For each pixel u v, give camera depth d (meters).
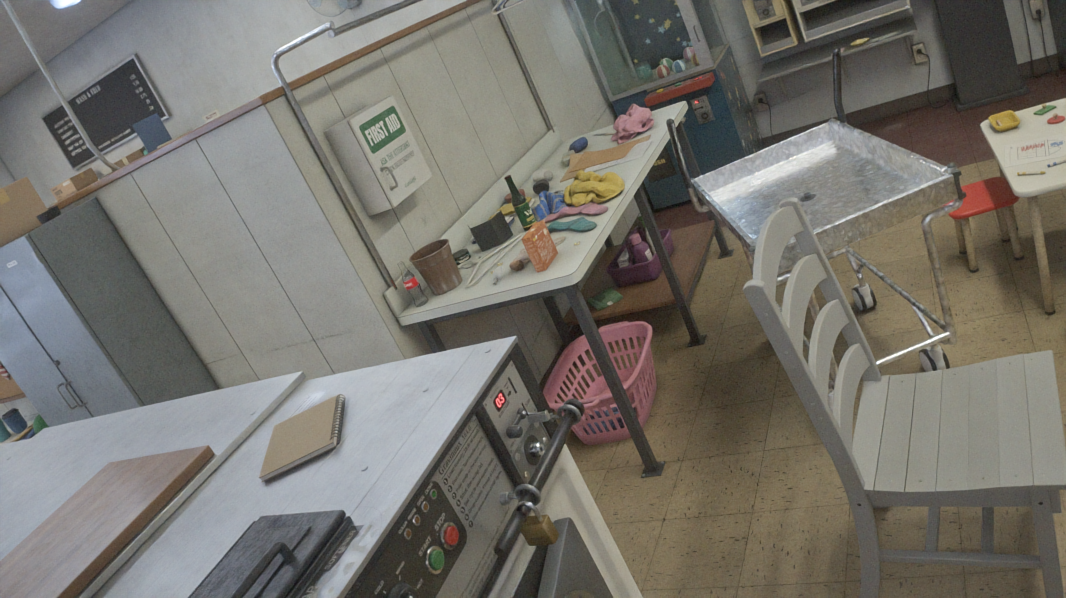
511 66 4.060
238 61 6.723
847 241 2.236
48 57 7.339
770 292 1.636
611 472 2.987
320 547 0.839
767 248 1.692
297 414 1.215
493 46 3.936
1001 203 2.927
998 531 1.998
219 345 3.216
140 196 2.938
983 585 1.879
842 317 1.956
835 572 2.126
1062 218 3.160
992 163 3.881
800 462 2.584
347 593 0.785
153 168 2.839
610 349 3.883
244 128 2.597
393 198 2.798
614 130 4.074
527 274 2.673
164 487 1.120
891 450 1.806
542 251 2.636
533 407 1.162
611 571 1.290
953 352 2.729
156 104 7.255
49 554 1.079
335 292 2.830
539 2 4.525
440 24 3.547
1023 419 1.687
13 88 7.880
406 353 2.892
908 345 2.881
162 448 1.334
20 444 1.853
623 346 3.493
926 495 1.659
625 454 3.052
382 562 0.845
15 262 2.848
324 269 2.792
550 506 1.179
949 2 4.418
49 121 7.882
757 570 2.256
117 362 2.973
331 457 1.056
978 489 1.588
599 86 5.052
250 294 2.993
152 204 2.937
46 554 1.084
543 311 3.829
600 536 1.267
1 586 1.050
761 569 2.253
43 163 8.294
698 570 2.356
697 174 4.099
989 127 3.035
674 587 2.337
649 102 4.845
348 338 2.926
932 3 4.693
